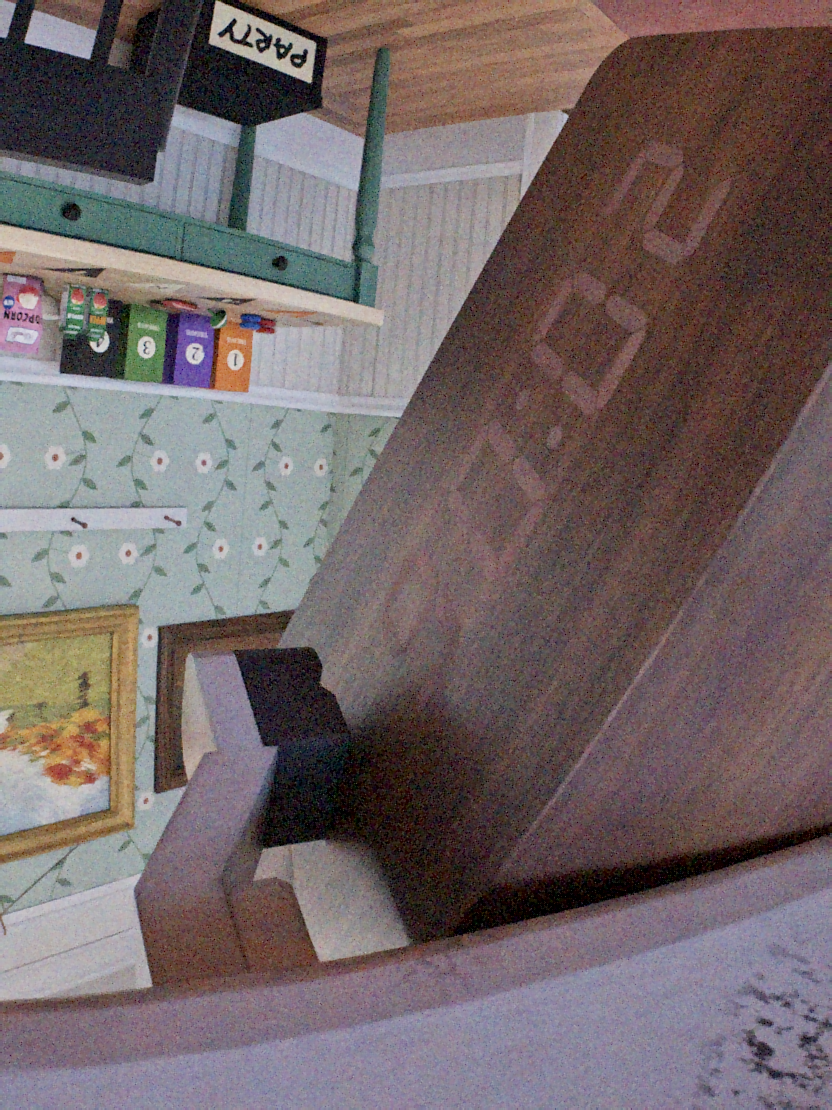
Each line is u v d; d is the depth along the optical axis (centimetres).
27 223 158.6
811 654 7.6
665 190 9.2
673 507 7.4
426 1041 5.9
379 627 11.3
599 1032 6.2
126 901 269.3
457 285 290.5
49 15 207.7
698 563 7.0
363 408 311.5
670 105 9.7
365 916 9.1
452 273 291.9
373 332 311.1
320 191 300.1
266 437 296.7
